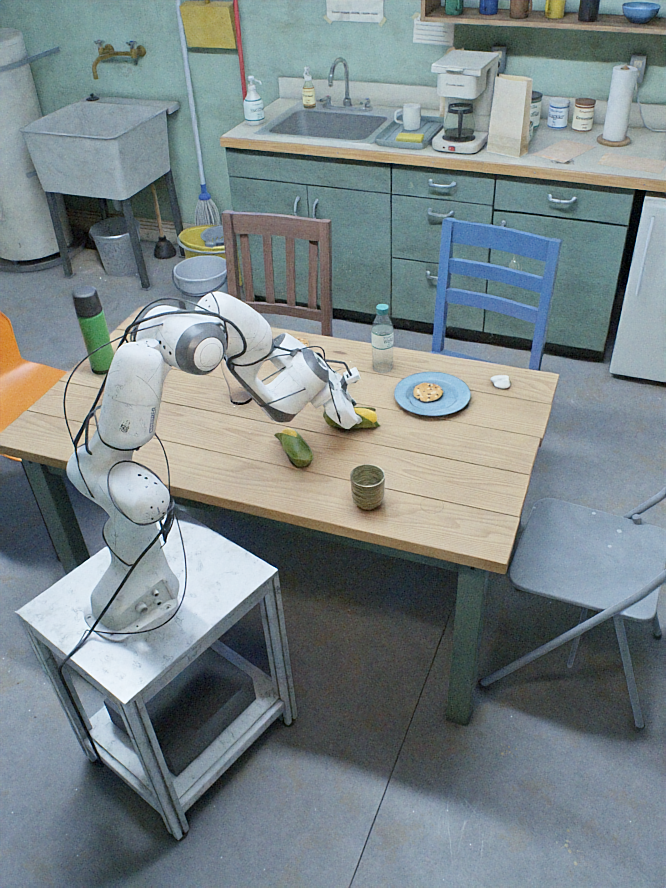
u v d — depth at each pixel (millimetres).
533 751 2186
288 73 3940
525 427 2113
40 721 2306
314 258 2874
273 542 2845
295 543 2837
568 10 3329
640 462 3115
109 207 4859
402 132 3501
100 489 1572
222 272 4130
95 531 2916
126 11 4039
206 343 1509
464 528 1829
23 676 2430
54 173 4073
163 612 1773
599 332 3501
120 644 1720
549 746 2196
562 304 3484
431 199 3406
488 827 2026
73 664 1715
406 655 2450
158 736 1983
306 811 2075
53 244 4640
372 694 2346
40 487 2253
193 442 2109
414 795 2100
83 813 2086
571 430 3285
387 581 2685
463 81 3091
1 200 4380
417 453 2044
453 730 2245
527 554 2149
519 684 2355
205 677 2116
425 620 2552
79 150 3917
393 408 2197
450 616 2562
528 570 2104
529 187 3221
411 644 2482
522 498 1901
